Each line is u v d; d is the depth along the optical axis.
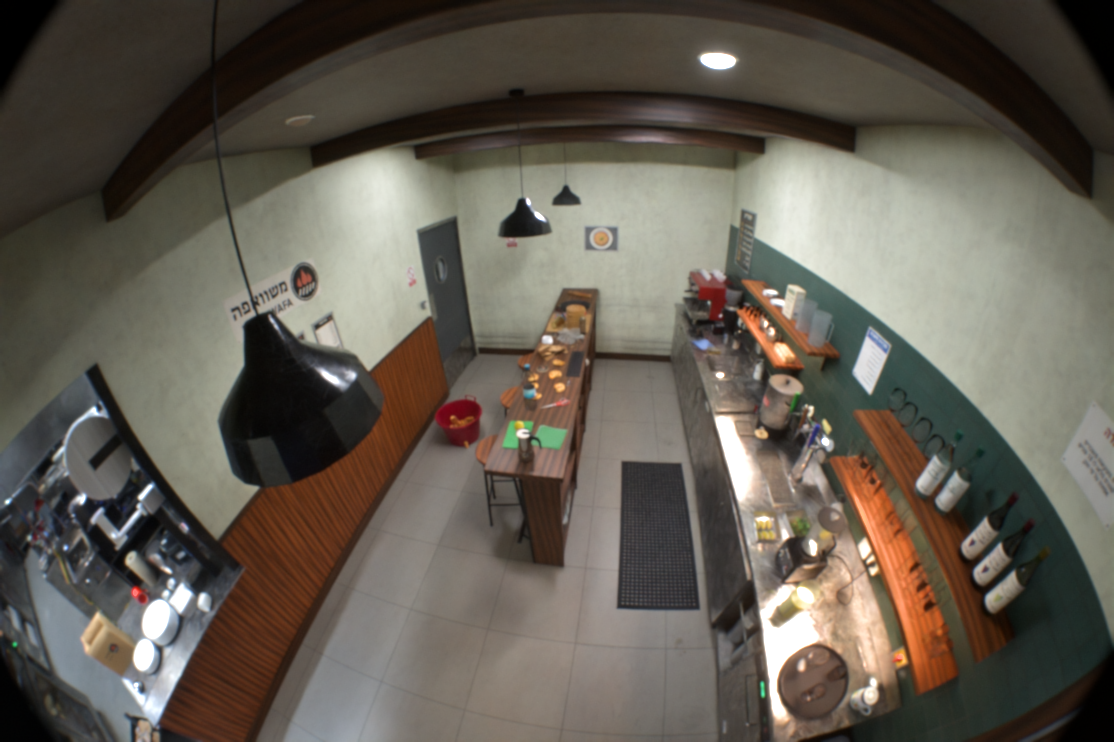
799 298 2.078
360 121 1.524
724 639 1.756
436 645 1.910
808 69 0.739
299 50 0.382
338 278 2.368
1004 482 0.535
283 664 1.507
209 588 1.224
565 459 2.020
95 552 1.036
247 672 1.197
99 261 0.640
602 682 1.700
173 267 1.062
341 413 0.439
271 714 1.197
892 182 1.108
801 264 2.207
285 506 1.868
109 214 0.606
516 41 0.802
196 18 0.194
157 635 0.779
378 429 2.985
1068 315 0.291
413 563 2.471
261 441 0.363
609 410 4.099
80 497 1.157
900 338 1.203
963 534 0.648
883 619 0.964
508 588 2.318
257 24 0.325
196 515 1.197
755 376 2.904
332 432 0.423
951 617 0.584
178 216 1.024
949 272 0.848
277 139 1.312
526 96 1.564
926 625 0.639
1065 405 0.309
